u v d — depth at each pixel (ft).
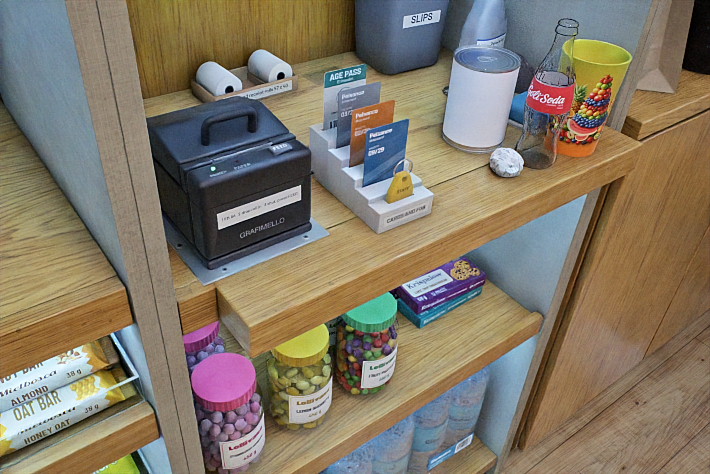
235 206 1.836
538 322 3.608
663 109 3.033
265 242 1.992
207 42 2.854
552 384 4.128
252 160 1.834
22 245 1.771
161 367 1.882
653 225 3.726
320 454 2.822
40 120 1.891
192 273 1.908
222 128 1.938
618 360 4.839
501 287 3.829
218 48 2.903
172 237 2.030
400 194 2.126
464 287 3.615
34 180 2.029
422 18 3.051
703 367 5.681
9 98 2.274
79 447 1.872
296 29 3.111
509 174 2.429
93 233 1.814
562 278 3.451
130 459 2.712
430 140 2.656
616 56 2.516
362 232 2.119
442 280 3.620
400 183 2.092
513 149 2.634
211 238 1.843
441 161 2.522
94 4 1.236
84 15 1.235
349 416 3.038
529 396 4.250
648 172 3.254
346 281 1.923
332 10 3.184
